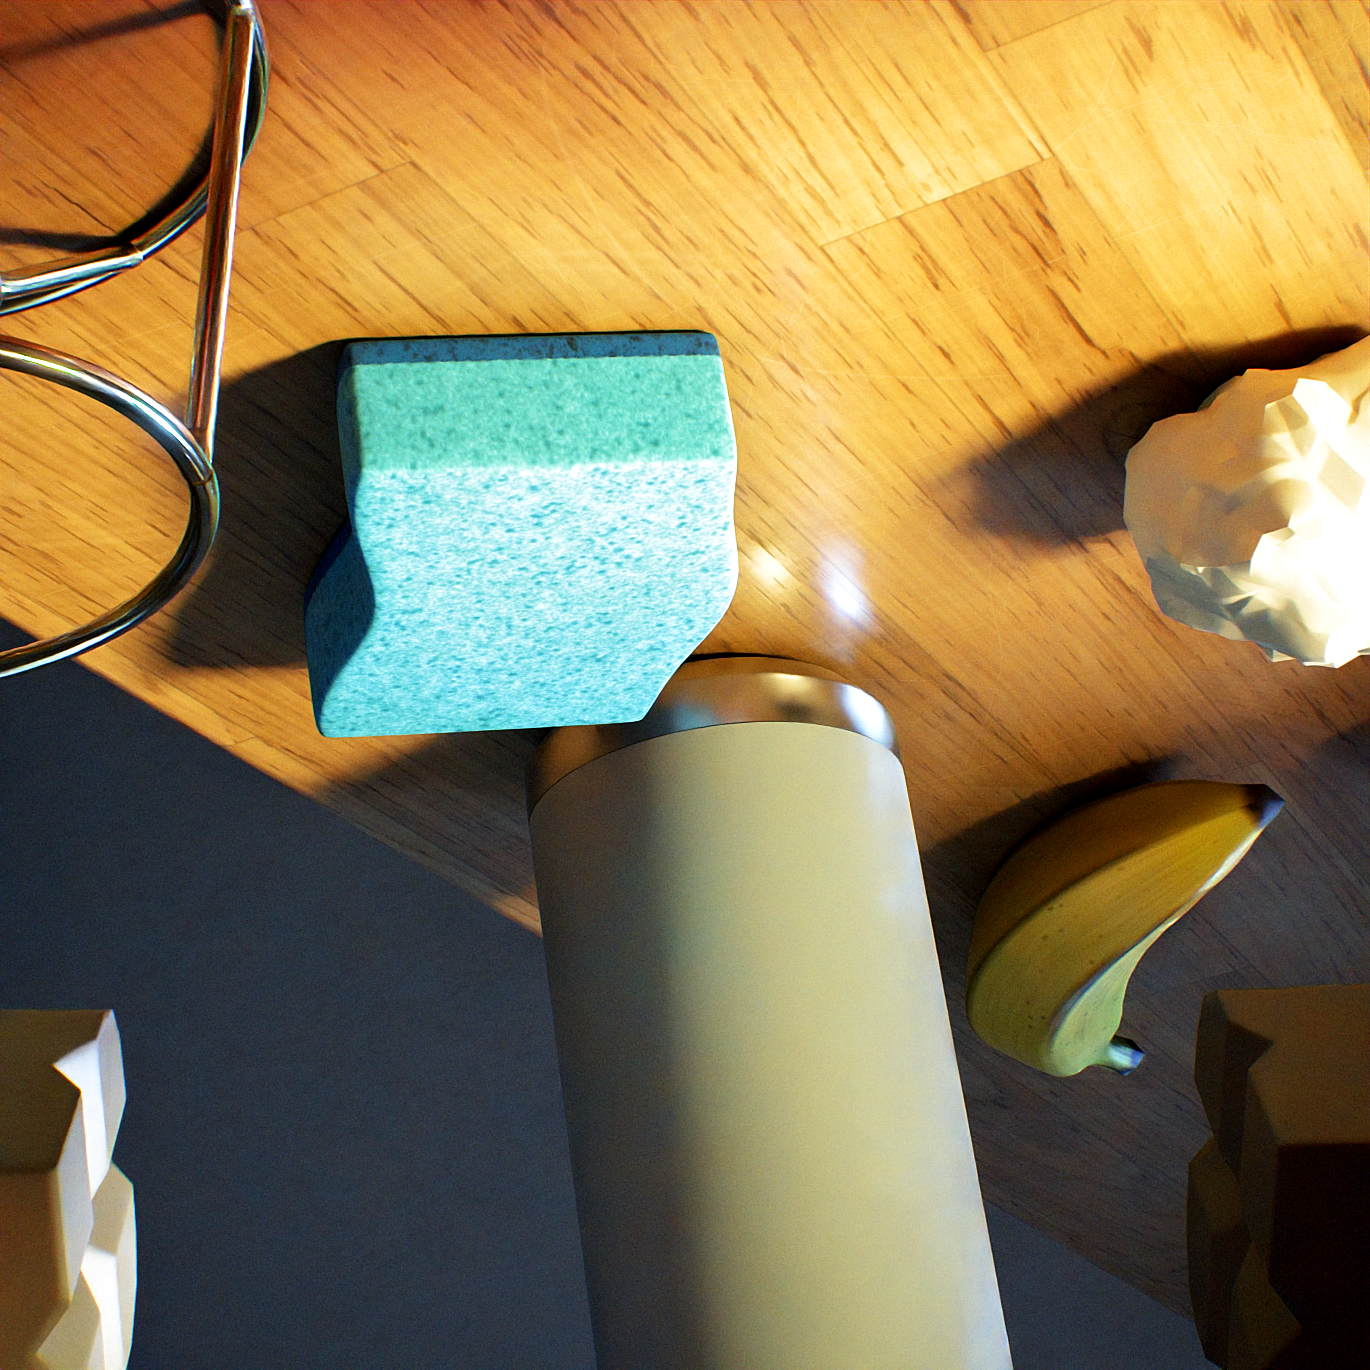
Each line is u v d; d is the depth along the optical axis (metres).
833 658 0.669
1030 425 0.593
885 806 0.653
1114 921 0.739
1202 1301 0.148
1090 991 0.769
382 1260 1.956
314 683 0.597
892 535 0.624
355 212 0.502
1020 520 0.626
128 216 0.494
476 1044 1.980
